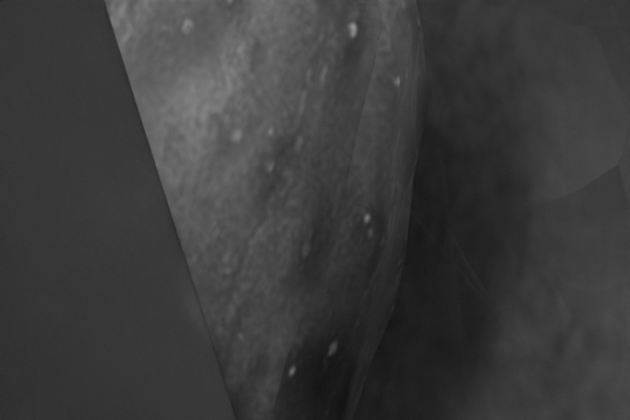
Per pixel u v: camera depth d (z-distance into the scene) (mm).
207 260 146
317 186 149
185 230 145
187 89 143
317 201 149
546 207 172
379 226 153
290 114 146
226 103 144
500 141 174
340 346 154
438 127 177
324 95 148
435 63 177
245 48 145
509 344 174
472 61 175
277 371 151
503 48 174
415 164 163
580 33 170
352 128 151
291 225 148
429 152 177
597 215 170
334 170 150
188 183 144
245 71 145
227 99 144
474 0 175
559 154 171
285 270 149
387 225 155
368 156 152
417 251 178
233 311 147
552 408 172
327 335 153
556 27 171
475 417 175
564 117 171
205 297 146
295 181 147
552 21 171
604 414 170
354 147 151
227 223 146
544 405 172
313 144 148
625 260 168
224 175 145
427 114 177
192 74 143
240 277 147
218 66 144
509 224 174
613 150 169
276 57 146
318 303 151
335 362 155
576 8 170
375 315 160
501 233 174
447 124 176
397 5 155
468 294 176
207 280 146
